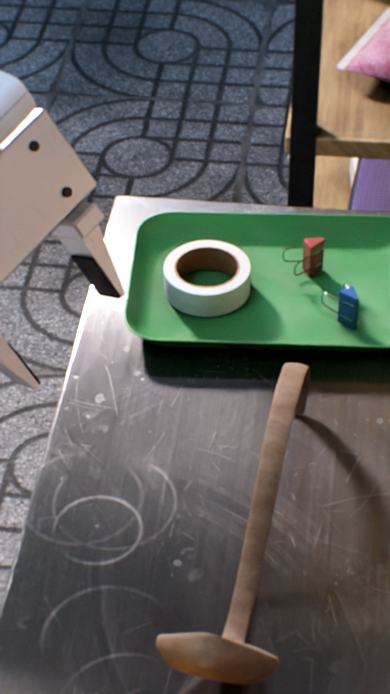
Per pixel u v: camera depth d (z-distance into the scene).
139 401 1.149
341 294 1.185
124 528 1.053
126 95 2.949
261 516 1.024
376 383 1.157
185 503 1.069
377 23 1.520
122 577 1.021
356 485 1.078
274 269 1.260
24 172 0.829
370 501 1.067
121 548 1.040
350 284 1.243
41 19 3.176
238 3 3.206
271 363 1.177
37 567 1.029
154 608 1.000
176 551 1.036
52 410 2.291
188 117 2.886
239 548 1.037
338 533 1.045
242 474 1.089
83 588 1.014
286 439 1.048
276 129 2.847
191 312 1.215
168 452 1.107
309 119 1.394
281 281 1.248
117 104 2.926
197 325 1.209
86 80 2.994
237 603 0.996
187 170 2.755
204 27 3.136
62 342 2.407
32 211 0.835
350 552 1.032
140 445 1.114
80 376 1.172
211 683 0.955
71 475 1.093
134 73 3.009
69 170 0.846
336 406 1.139
